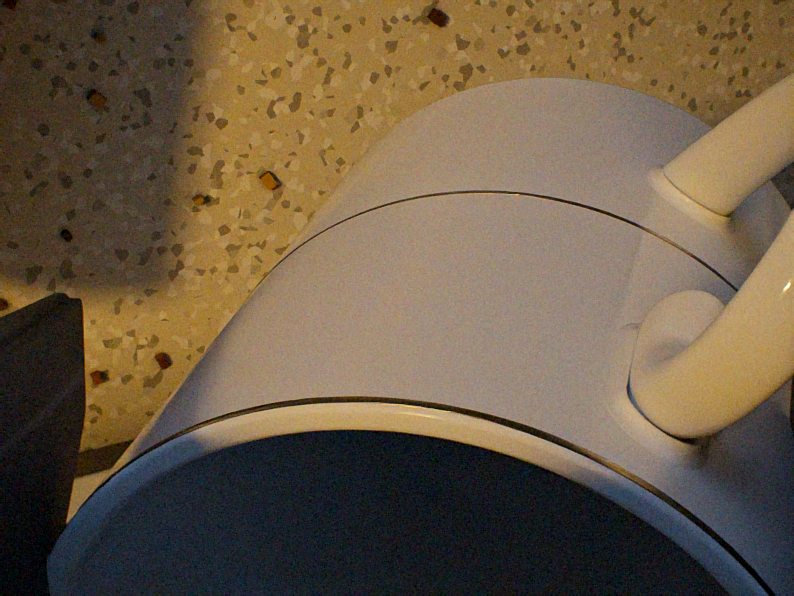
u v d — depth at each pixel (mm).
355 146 331
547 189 149
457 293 126
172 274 322
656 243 144
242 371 122
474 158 158
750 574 108
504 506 212
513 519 211
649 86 363
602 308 128
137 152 307
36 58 288
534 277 130
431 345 118
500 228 139
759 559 111
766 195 176
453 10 328
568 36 346
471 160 158
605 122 169
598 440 109
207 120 311
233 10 303
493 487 212
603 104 174
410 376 113
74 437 133
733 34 369
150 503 148
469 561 201
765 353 101
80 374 135
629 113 173
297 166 326
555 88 179
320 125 324
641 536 202
